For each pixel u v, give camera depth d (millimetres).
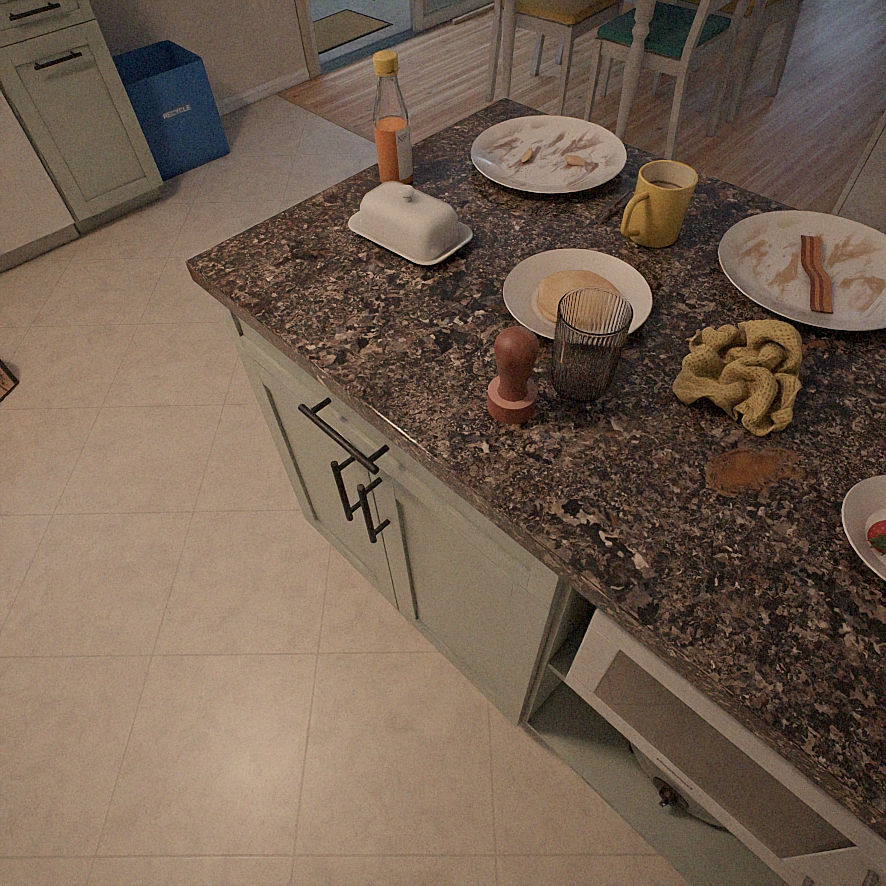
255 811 1269
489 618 987
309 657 1462
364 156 2940
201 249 2509
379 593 1557
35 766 1335
